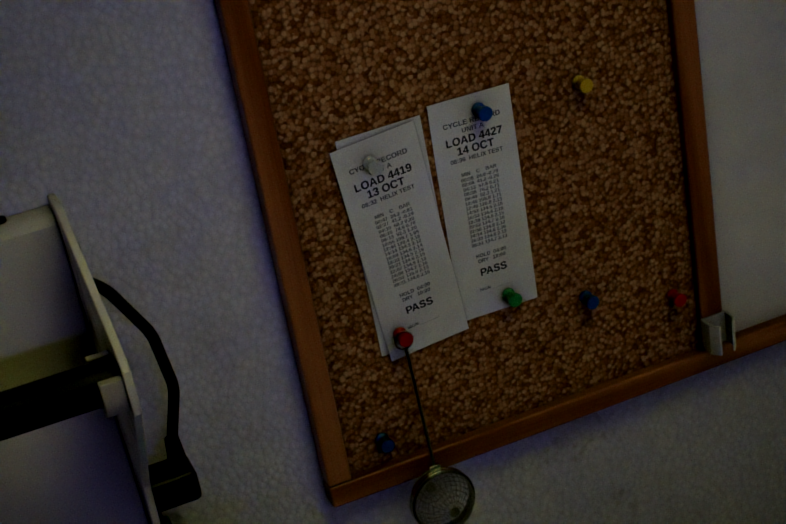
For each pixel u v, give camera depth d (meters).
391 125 0.965
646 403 1.134
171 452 0.955
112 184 0.922
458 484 1.096
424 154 0.980
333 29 0.928
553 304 1.058
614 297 1.076
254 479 1.032
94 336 0.895
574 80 0.999
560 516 1.141
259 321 0.991
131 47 0.897
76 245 0.860
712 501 1.194
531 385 1.076
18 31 0.869
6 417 0.796
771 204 1.101
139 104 0.911
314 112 0.943
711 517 1.199
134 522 0.945
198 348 0.982
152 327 0.931
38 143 0.897
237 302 0.981
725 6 1.028
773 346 1.160
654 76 1.024
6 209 0.903
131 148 0.919
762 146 1.080
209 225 0.955
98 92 0.899
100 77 0.897
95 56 0.891
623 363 1.099
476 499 1.107
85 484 0.935
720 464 1.183
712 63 1.040
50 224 0.890
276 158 0.936
